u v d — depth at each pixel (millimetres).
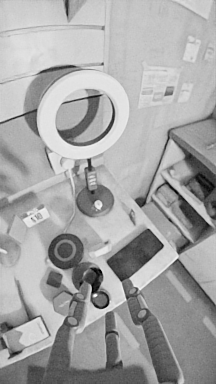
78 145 311
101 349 717
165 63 405
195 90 595
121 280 329
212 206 726
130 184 886
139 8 237
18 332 217
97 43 254
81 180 522
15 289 288
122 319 858
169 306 922
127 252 374
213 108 829
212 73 564
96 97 364
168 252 388
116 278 339
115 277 340
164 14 270
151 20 273
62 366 56
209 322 828
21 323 241
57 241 374
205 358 655
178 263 1143
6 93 227
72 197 476
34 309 268
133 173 814
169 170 923
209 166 580
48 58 228
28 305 271
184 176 914
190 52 411
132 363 664
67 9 172
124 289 163
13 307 260
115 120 297
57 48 222
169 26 305
